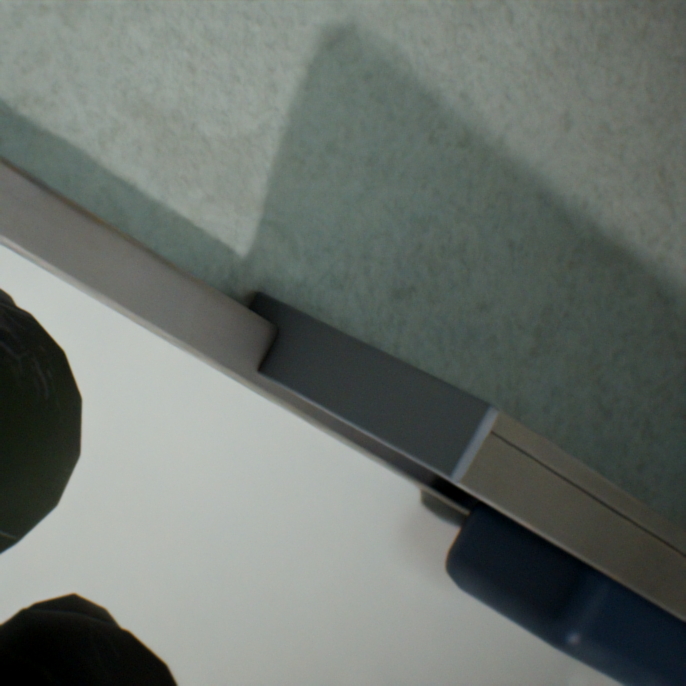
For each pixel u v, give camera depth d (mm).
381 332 460
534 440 375
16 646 93
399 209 453
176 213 415
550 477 380
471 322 477
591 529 392
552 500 383
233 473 428
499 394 490
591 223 493
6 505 86
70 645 92
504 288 481
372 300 455
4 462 85
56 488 89
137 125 403
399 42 438
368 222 448
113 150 401
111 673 91
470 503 471
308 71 425
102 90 395
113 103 398
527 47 463
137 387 406
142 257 393
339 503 450
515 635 500
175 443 416
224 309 409
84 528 408
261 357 419
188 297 403
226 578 436
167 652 431
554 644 424
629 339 514
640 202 502
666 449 536
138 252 392
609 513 394
